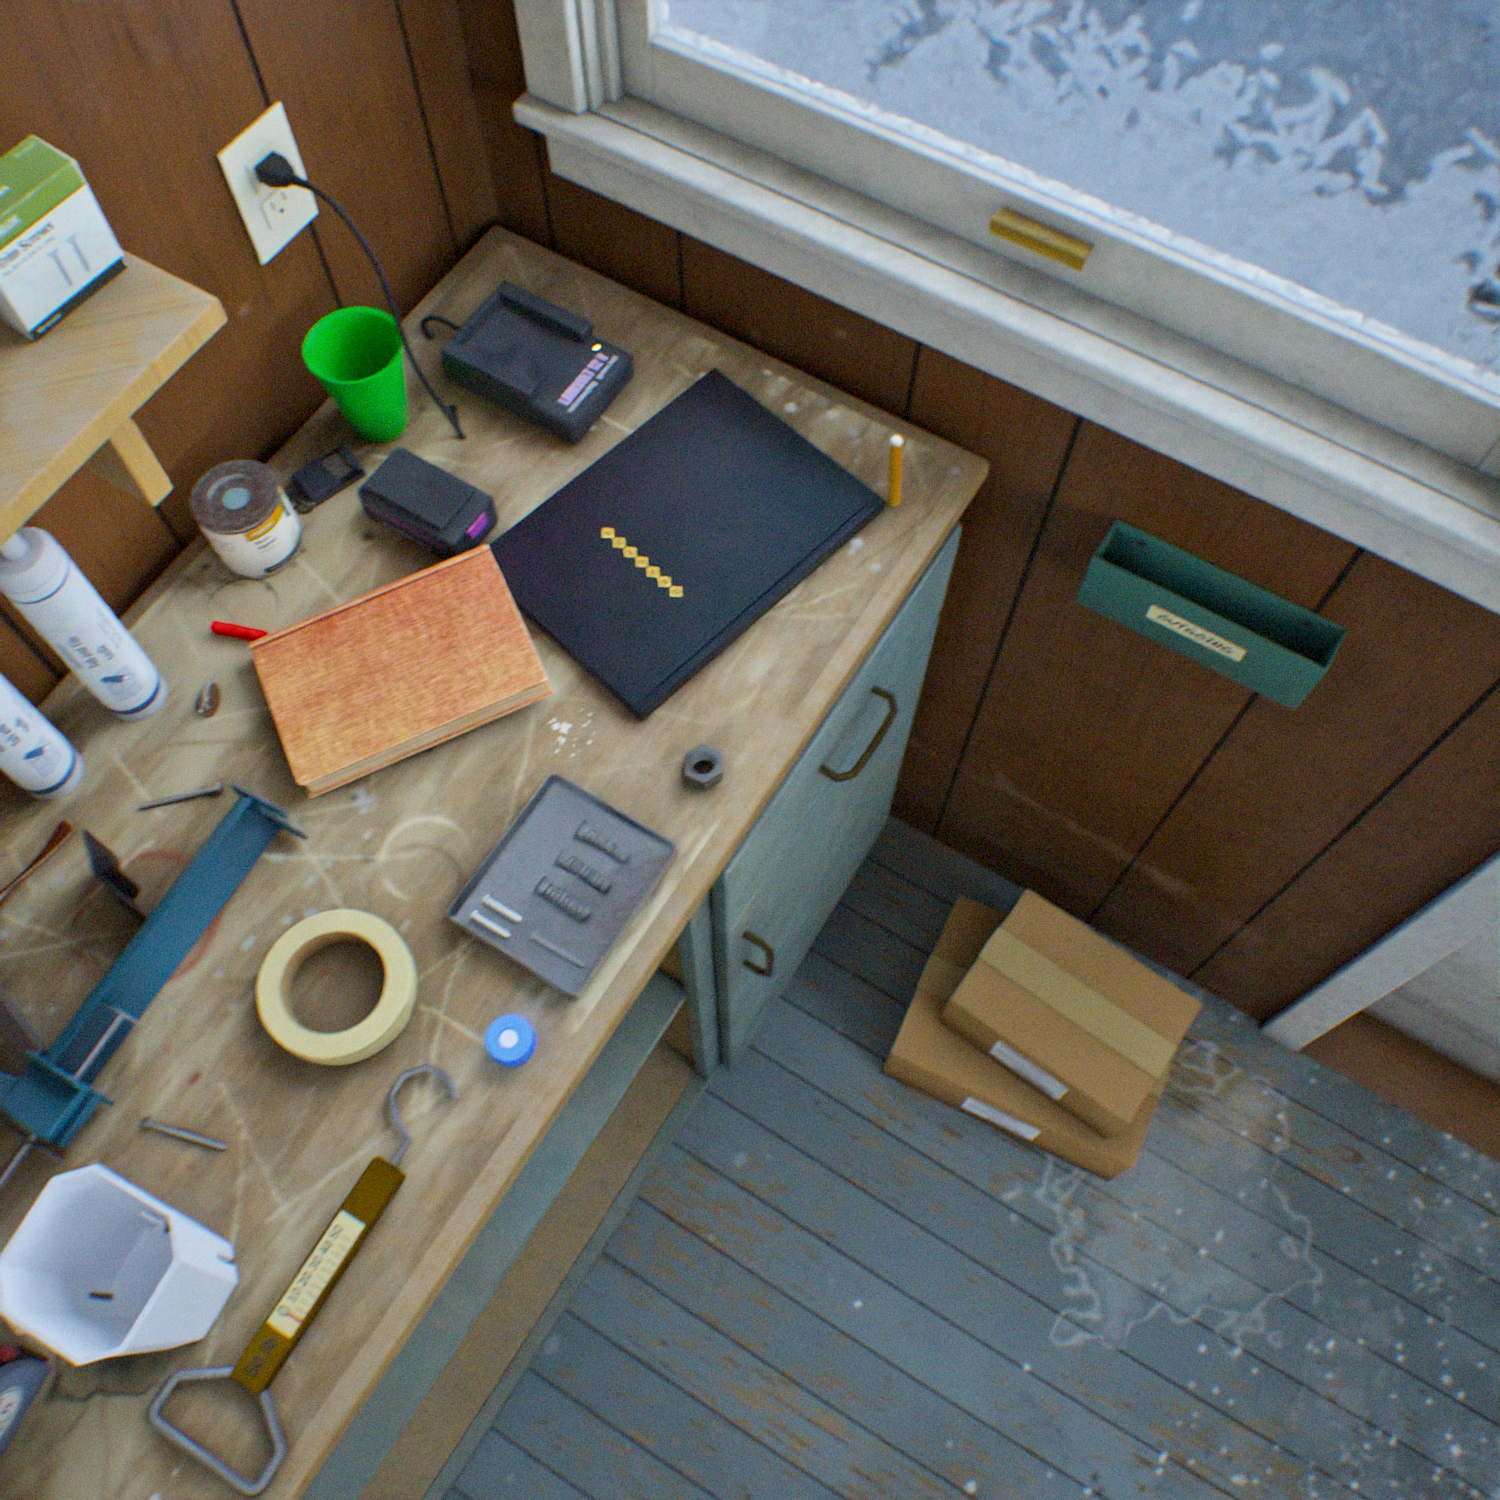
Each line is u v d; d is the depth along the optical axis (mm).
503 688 1084
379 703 1087
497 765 1099
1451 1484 1654
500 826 1076
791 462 1211
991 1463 1673
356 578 1177
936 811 1950
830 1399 1707
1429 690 1184
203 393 1137
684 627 1138
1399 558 1066
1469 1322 1736
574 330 1239
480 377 1227
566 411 1215
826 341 1258
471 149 1289
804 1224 1798
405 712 1082
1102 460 1183
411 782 1093
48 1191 817
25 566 927
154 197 985
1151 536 1222
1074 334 1069
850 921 1978
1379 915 1521
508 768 1098
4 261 752
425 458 1232
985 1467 1671
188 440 1150
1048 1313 1749
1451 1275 1762
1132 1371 1718
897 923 1977
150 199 983
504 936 1027
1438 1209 1799
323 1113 980
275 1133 974
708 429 1227
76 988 1020
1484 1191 1808
